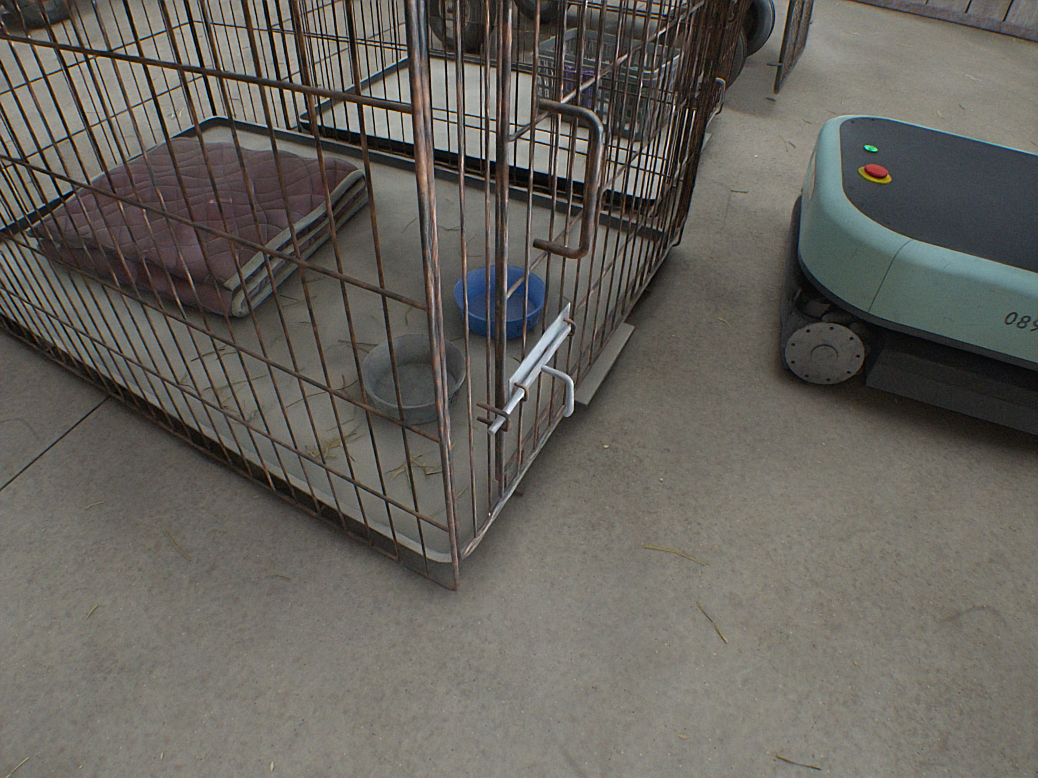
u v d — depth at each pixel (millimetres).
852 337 838
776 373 939
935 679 615
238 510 751
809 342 871
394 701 602
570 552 726
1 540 702
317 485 763
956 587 690
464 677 622
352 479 618
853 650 640
